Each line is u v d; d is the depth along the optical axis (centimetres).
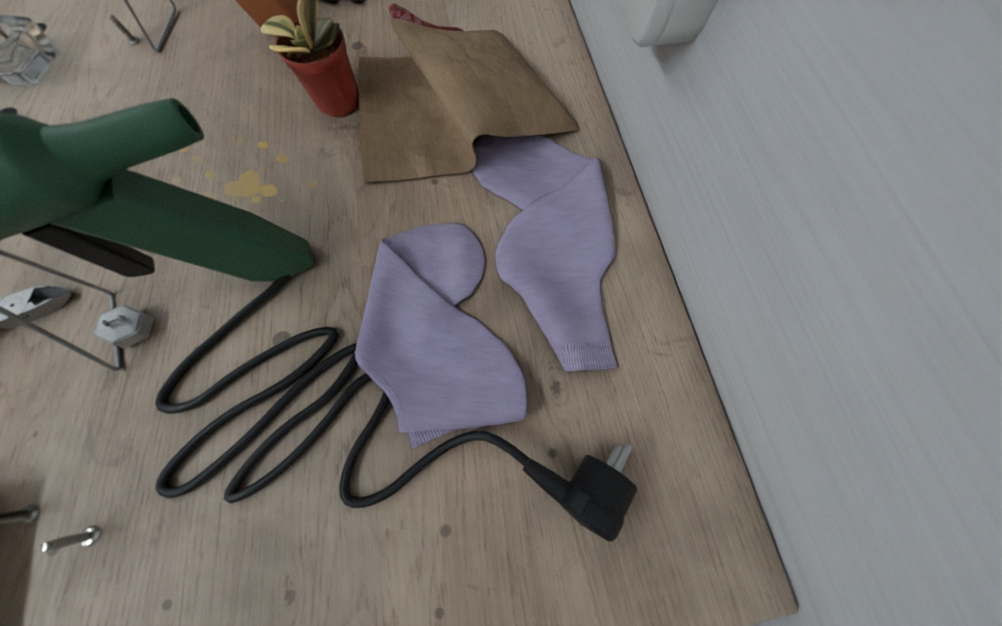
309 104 34.0
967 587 13.3
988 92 10.7
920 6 11.9
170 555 21.7
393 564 21.7
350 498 22.3
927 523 14.3
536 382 25.5
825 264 16.5
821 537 19.3
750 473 24.1
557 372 25.8
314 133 32.8
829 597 19.5
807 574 20.7
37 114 33.0
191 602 21.0
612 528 19.5
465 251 28.0
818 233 16.6
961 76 11.2
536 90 31.5
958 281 12.1
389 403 24.9
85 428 24.0
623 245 29.4
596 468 20.8
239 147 32.1
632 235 29.7
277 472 22.8
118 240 19.0
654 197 30.0
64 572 21.3
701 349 27.1
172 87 34.4
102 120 15.5
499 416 23.5
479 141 32.4
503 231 29.6
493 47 31.9
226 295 27.4
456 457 23.8
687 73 23.5
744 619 21.1
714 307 24.8
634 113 30.8
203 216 20.7
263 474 23.3
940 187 12.2
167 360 25.7
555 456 23.9
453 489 23.2
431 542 22.2
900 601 15.8
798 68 16.2
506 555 22.0
